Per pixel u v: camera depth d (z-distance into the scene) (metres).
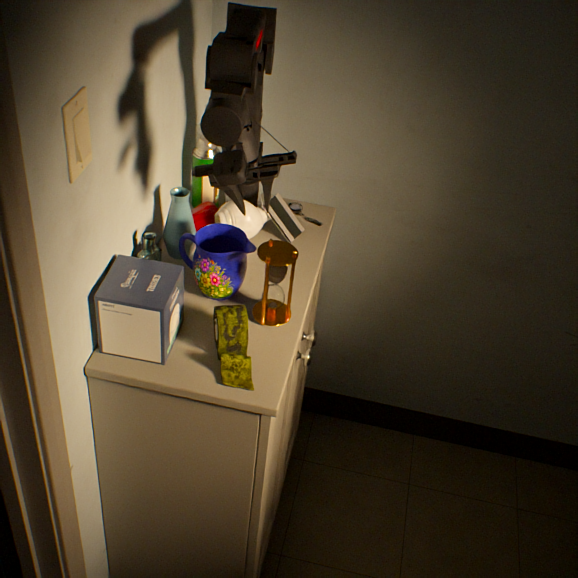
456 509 2.065
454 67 1.555
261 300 1.417
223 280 1.349
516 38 1.495
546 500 2.119
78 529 1.347
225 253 1.315
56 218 1.027
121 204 1.271
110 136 1.161
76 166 1.044
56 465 1.180
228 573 1.567
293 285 1.461
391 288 1.937
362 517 2.016
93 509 1.459
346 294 1.978
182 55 1.441
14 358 1.010
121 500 1.478
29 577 1.359
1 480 1.179
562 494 2.140
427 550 1.959
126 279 1.231
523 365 2.009
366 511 2.031
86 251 1.158
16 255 0.909
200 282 1.368
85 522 1.425
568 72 1.516
